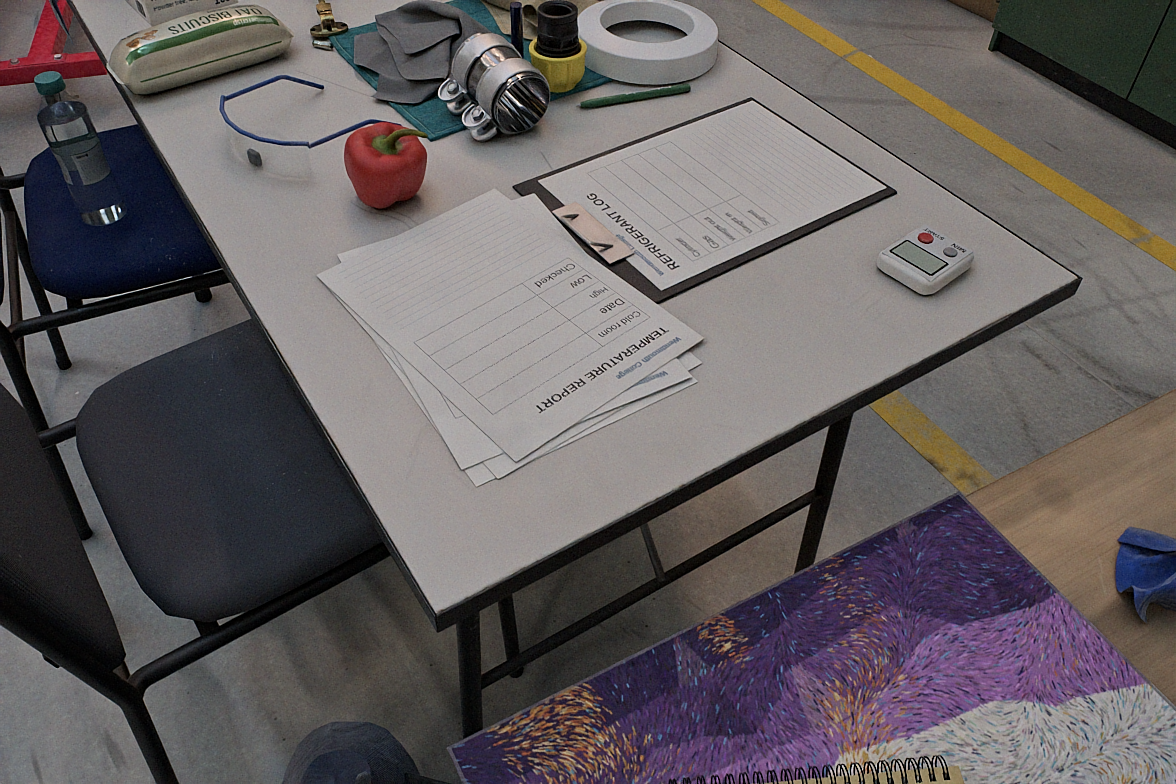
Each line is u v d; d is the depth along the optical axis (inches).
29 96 99.28
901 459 66.78
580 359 32.03
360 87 44.55
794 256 36.23
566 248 36.08
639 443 29.74
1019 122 97.93
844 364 32.25
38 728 52.69
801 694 24.04
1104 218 86.62
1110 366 73.43
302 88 44.43
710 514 63.34
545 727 23.37
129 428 43.27
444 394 30.90
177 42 42.99
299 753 35.54
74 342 73.91
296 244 36.38
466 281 34.75
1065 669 24.58
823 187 39.08
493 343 32.53
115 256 51.72
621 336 32.80
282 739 52.47
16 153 91.91
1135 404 70.68
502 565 26.61
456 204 38.27
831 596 26.00
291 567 38.58
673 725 23.44
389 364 32.00
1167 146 95.21
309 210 37.88
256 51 45.14
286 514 40.03
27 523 33.21
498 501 28.13
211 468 41.57
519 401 30.71
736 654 24.78
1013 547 27.17
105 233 53.02
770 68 105.02
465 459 29.10
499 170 39.96
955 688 24.19
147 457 42.07
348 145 36.43
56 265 51.22
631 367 31.78
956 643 25.06
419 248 36.05
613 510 27.95
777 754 22.97
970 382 72.06
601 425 30.19
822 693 24.06
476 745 23.04
